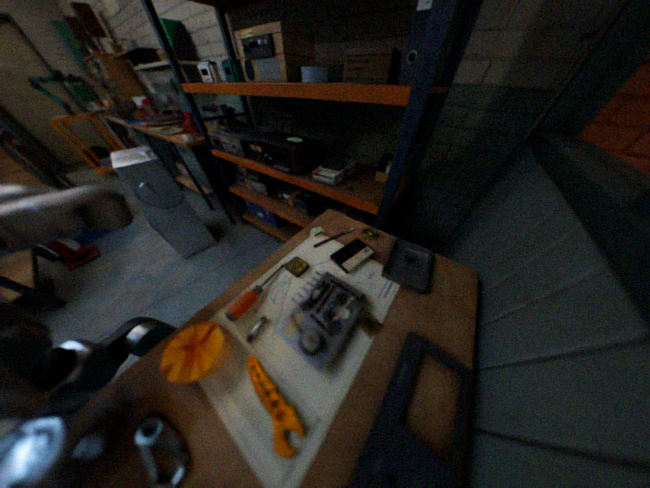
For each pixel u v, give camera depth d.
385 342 0.304
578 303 0.198
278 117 1.307
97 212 0.258
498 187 0.655
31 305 1.164
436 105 0.698
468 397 0.249
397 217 1.143
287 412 0.231
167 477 0.192
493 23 0.537
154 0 1.291
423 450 0.203
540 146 0.460
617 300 0.164
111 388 0.250
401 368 0.265
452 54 0.588
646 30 0.346
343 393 0.253
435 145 0.840
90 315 1.127
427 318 0.336
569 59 0.496
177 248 1.419
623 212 0.187
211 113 1.471
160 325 0.469
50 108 2.795
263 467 0.201
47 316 1.112
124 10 1.578
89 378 0.343
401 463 0.196
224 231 1.784
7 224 0.183
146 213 1.153
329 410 0.239
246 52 0.680
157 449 0.208
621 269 0.166
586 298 0.192
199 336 0.260
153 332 0.450
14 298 0.995
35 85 1.943
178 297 1.239
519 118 0.629
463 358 0.286
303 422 0.230
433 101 0.697
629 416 0.122
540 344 0.218
